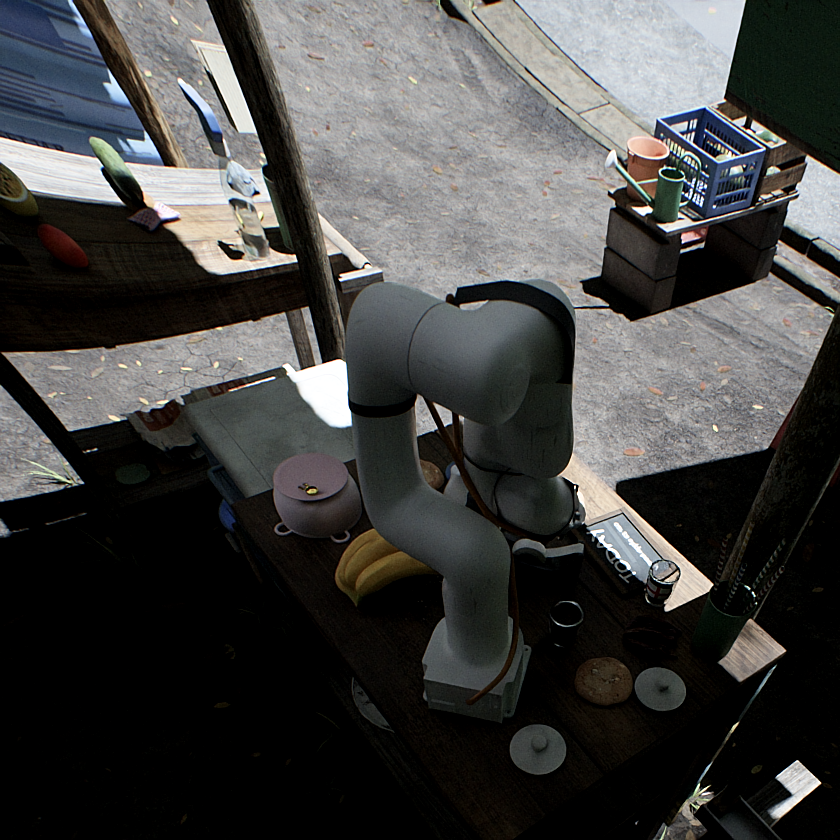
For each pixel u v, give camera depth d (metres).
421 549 0.704
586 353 2.968
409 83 4.177
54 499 2.159
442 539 0.689
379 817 1.728
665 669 0.962
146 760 1.734
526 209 3.646
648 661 0.978
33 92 2.456
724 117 3.034
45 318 1.571
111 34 2.528
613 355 2.986
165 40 3.741
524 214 3.612
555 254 3.419
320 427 1.463
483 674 0.840
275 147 1.495
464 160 3.847
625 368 2.943
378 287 0.548
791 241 3.783
